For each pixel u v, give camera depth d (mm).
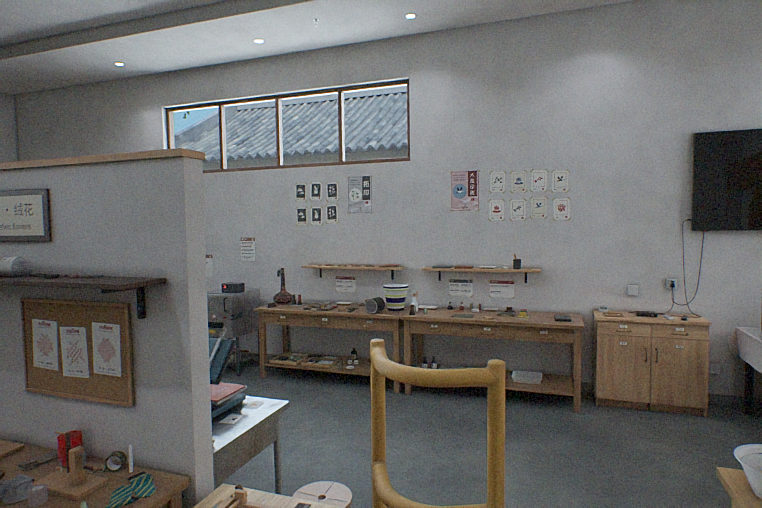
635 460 3415
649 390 4259
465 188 5048
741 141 4165
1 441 2108
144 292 1848
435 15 4573
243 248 6013
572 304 4763
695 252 4385
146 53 5463
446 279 5174
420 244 5248
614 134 4550
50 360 2032
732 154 4192
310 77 5572
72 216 1957
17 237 2056
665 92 4390
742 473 1790
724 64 4227
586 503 2903
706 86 4281
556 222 4768
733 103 4222
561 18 4644
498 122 4898
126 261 1875
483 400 4610
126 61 5717
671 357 4186
